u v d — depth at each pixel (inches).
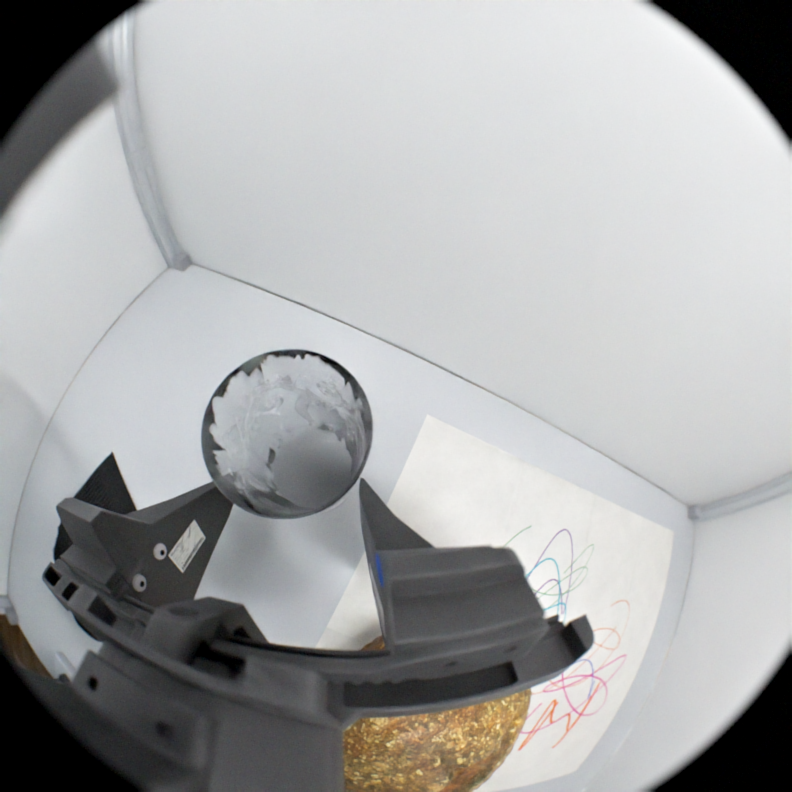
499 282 5.90
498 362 8.16
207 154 4.88
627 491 8.64
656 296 3.91
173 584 2.42
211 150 4.75
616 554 7.35
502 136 3.13
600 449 9.15
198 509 3.34
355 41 1.97
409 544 2.73
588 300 5.05
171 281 9.60
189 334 8.57
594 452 9.19
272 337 9.07
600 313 5.11
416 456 8.07
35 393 4.40
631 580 6.85
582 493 8.32
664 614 5.95
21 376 3.48
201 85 2.64
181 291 9.41
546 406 8.75
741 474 4.98
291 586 5.87
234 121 3.87
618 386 6.42
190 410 7.40
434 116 3.22
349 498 7.24
